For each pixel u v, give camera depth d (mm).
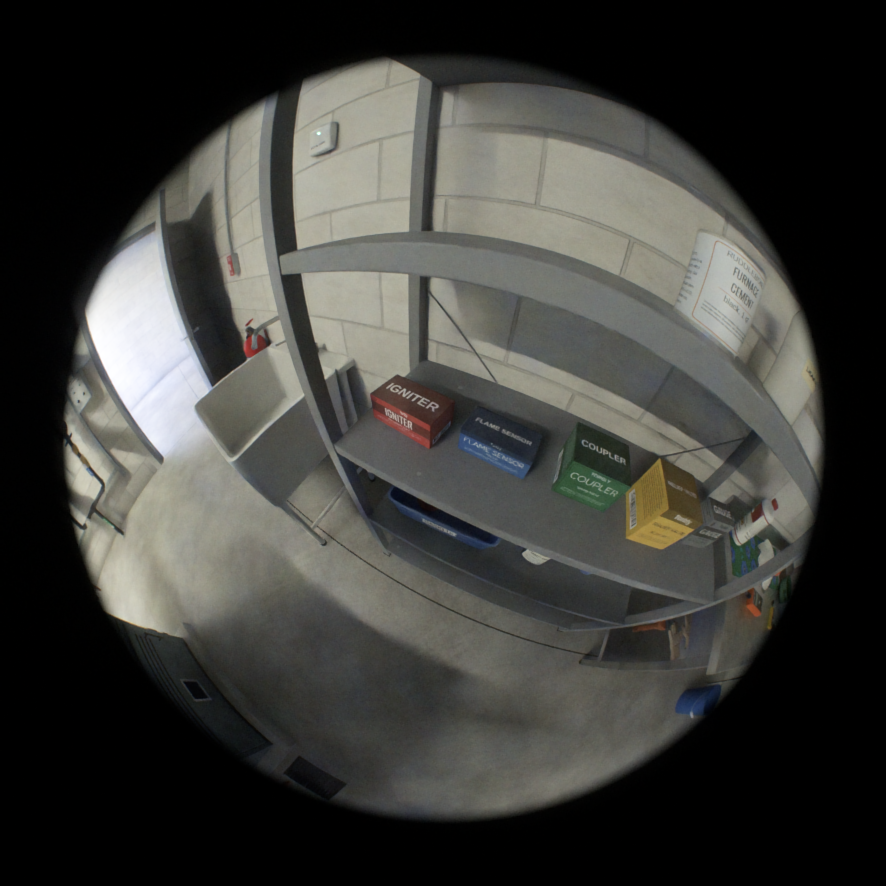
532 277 134
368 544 1232
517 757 400
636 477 476
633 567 332
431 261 156
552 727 520
